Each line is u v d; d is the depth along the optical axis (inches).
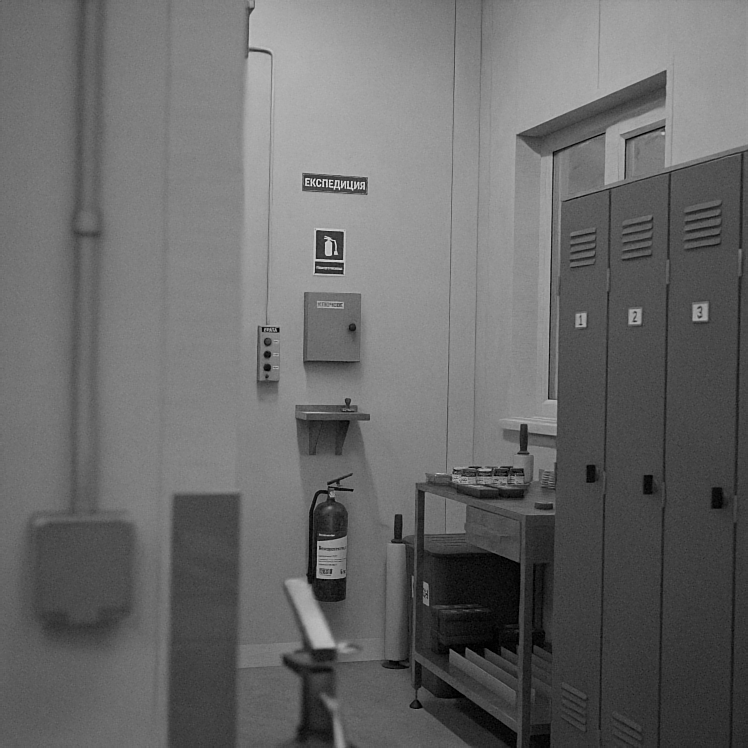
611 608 125.40
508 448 199.57
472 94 213.59
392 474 209.52
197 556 37.13
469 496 162.09
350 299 204.14
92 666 36.40
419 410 210.95
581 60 177.01
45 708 35.99
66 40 36.05
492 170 208.25
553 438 183.56
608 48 169.19
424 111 210.87
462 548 184.49
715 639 107.29
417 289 210.69
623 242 124.37
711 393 108.61
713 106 143.97
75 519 34.03
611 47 168.36
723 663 106.05
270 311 202.77
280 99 203.06
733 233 105.81
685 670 111.83
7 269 35.58
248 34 192.21
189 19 37.04
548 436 185.23
